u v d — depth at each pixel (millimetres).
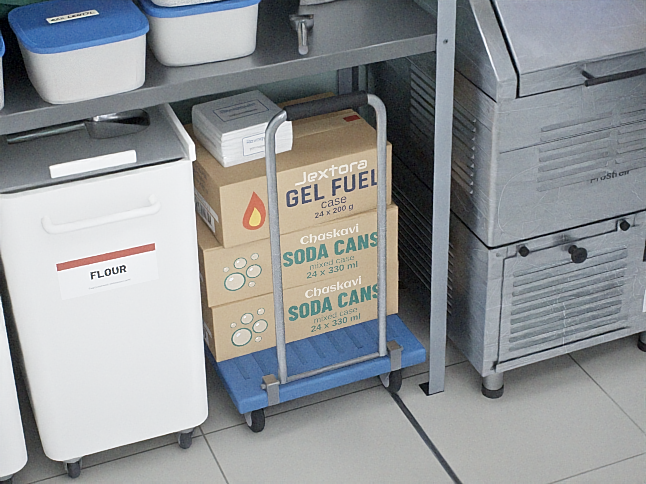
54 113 1990
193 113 2429
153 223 2146
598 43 2219
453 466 2428
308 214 2416
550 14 2212
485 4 2194
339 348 2531
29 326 2168
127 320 2230
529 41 2185
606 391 2607
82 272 2145
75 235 2103
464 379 2653
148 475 2430
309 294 2512
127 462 2462
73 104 1994
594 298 2500
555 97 2222
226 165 2361
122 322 2228
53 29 1983
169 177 2110
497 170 2253
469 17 2201
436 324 2521
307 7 2306
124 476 2429
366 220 2475
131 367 2286
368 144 2423
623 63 2238
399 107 2583
